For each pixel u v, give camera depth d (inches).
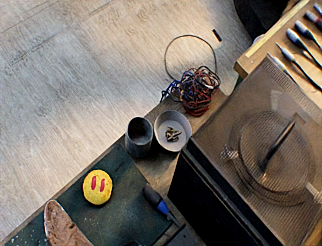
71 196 39.58
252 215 32.41
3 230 69.02
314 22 53.77
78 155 77.74
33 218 38.11
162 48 93.64
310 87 48.79
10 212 70.61
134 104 85.25
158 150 43.69
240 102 38.66
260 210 32.26
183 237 36.11
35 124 79.24
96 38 91.72
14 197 71.94
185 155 35.24
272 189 33.32
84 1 96.30
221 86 91.40
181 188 38.32
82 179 40.58
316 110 38.35
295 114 39.44
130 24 95.39
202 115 46.76
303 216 32.66
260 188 33.18
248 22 97.14
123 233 38.76
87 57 88.84
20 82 83.05
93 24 93.48
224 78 92.63
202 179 34.95
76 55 88.59
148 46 93.21
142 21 96.47
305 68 50.09
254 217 32.33
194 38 96.76
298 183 35.60
